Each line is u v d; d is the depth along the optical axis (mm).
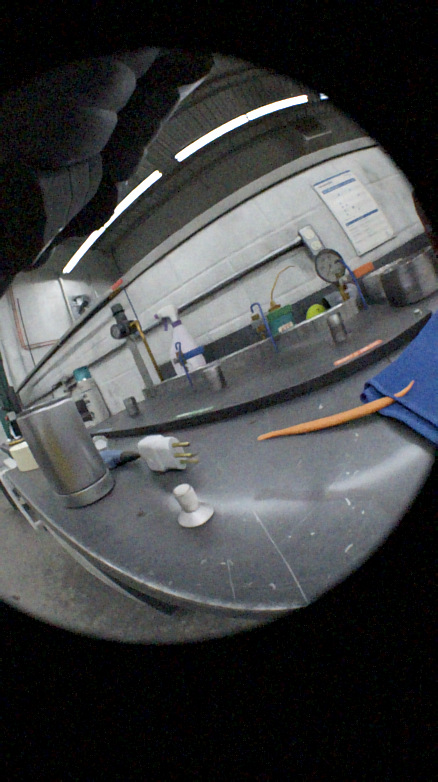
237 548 62
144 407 534
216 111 1654
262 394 229
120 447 322
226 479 131
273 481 101
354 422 97
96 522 124
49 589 421
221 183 3178
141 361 687
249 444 165
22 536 1020
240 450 163
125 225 4260
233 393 298
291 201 498
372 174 231
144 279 903
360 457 66
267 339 444
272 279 612
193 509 99
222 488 122
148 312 923
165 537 90
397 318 138
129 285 956
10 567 538
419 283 116
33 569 592
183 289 808
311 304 544
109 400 1192
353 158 256
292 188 478
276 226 558
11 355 2475
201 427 268
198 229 711
